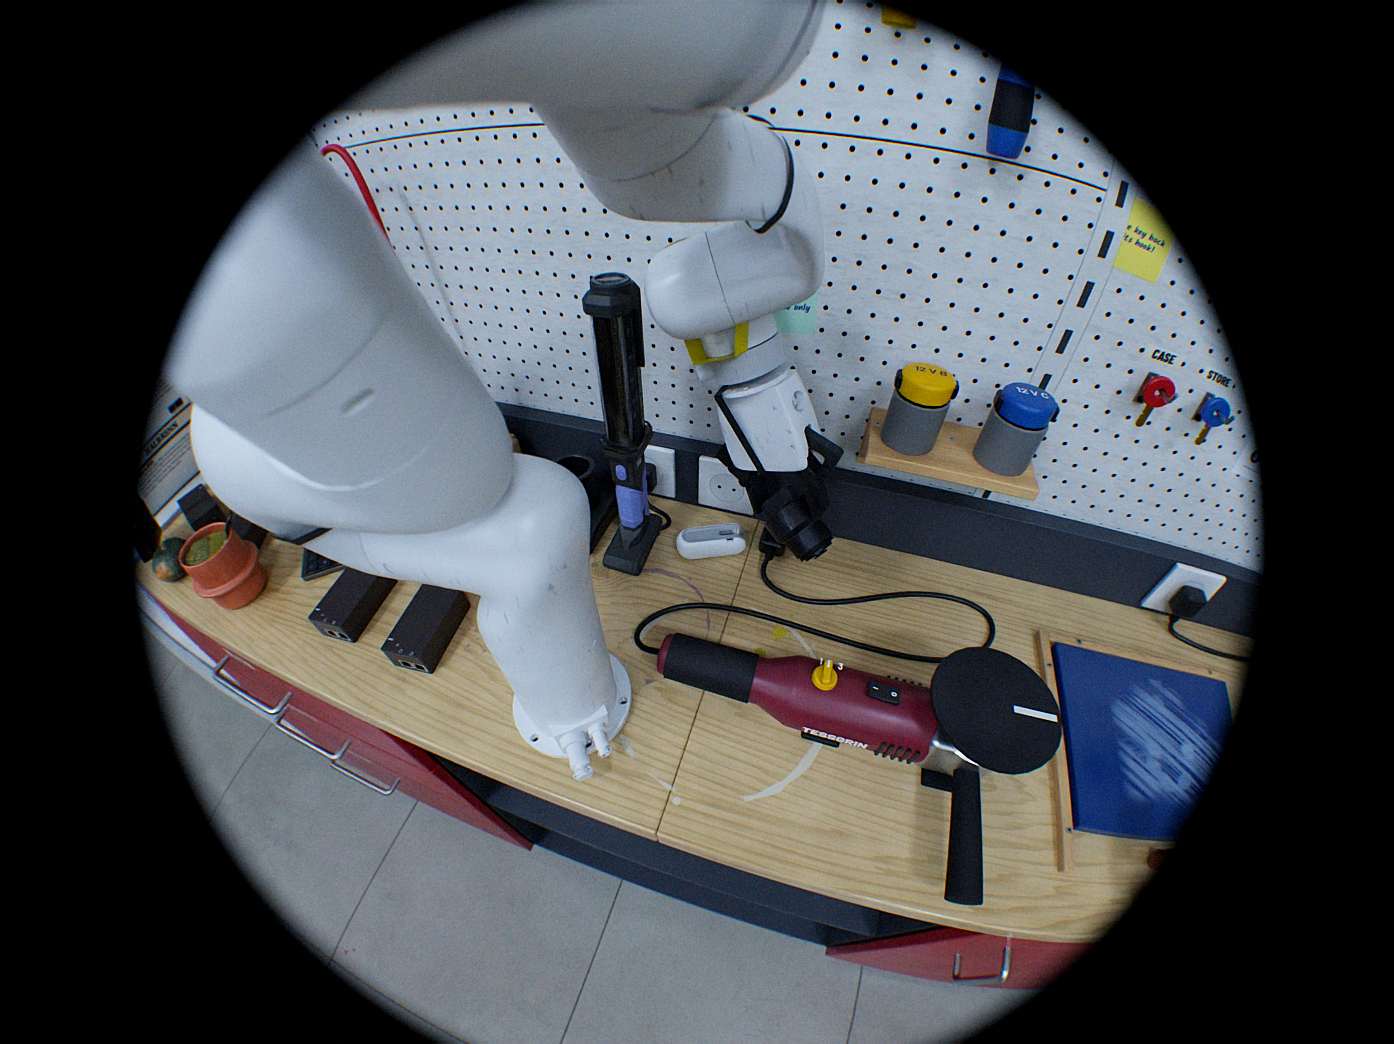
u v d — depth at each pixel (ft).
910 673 1.802
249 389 0.398
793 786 1.525
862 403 1.882
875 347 1.716
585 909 3.576
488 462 0.723
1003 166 1.215
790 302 1.224
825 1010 3.108
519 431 2.417
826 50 1.149
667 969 3.309
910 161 1.290
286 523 0.799
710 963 3.342
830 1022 3.048
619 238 1.710
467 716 1.660
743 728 1.655
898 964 2.496
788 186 0.861
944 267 1.463
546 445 2.429
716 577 2.104
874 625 1.948
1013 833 1.406
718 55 0.355
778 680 1.539
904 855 1.379
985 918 1.245
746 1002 3.160
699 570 2.130
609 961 3.334
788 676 1.531
